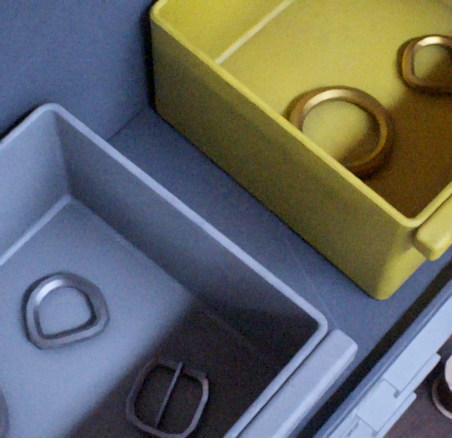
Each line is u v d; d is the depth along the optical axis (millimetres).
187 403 432
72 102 440
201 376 431
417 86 497
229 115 437
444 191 396
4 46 374
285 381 365
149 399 433
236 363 440
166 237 424
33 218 461
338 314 454
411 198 476
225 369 439
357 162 476
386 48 512
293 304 379
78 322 447
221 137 458
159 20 428
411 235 398
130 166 398
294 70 505
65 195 471
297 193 440
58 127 420
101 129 477
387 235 405
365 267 440
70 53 413
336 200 417
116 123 485
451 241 392
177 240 417
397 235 400
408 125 493
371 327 452
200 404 427
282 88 501
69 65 418
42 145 426
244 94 414
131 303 451
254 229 471
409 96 500
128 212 435
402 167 483
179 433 427
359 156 485
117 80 459
